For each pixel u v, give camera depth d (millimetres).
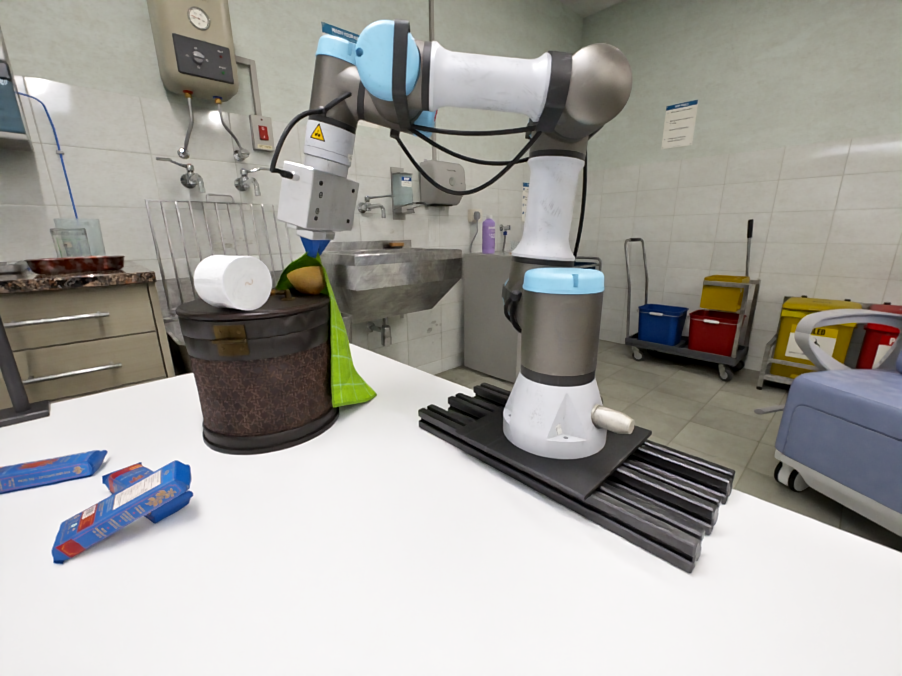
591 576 330
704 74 2695
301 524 393
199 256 1611
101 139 1396
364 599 312
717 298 2574
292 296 581
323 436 561
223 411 507
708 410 2189
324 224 536
